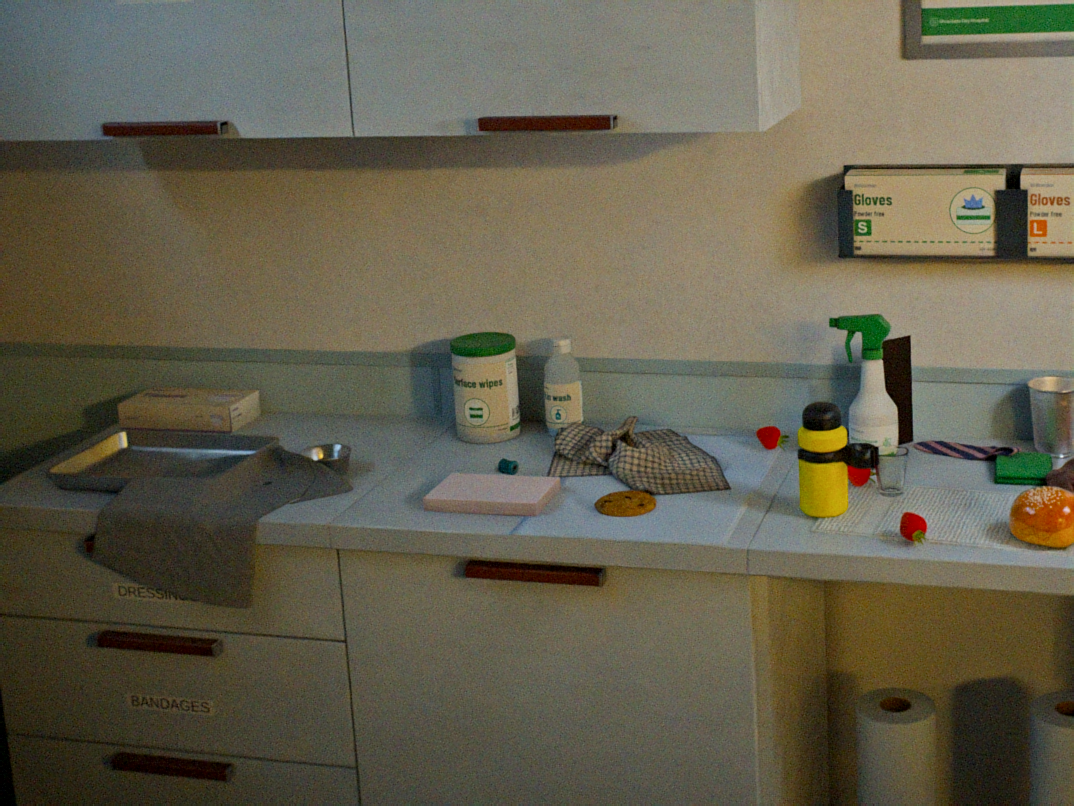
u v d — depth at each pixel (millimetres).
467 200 2648
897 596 2578
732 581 2138
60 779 2506
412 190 2670
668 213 2561
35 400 2955
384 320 2733
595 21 2195
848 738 2651
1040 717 2220
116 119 2422
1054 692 2289
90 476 2422
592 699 2230
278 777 2397
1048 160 2389
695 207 2548
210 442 2602
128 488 2383
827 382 2550
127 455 2607
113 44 2397
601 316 2628
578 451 2487
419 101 2287
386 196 2685
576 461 2461
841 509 2185
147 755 2450
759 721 2191
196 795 2444
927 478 2330
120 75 2405
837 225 2493
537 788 2283
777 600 2218
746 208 2526
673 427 2625
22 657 2477
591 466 2443
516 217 2631
